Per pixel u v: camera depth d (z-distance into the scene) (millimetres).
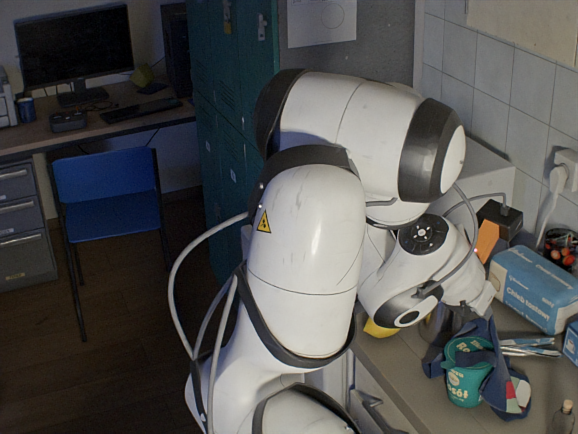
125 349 2864
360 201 645
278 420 700
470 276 1050
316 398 748
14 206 3016
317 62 1991
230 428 724
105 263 3445
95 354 2837
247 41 2099
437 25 1950
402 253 988
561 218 1654
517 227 1133
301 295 641
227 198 2694
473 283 1062
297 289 639
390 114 662
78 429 2462
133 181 2703
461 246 1000
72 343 2900
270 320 656
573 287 1420
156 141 3809
